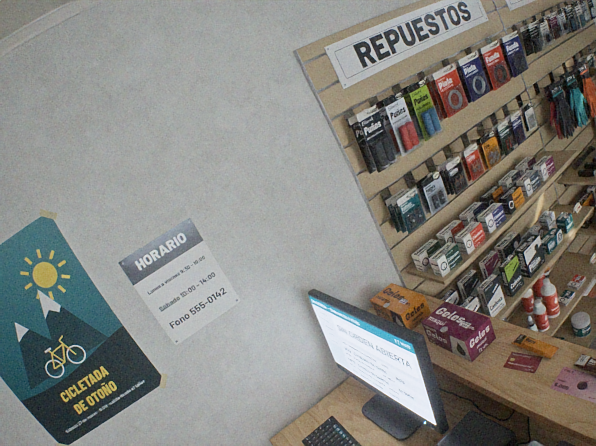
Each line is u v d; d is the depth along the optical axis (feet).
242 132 3.908
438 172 4.498
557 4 6.206
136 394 3.604
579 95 5.844
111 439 3.497
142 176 3.519
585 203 6.193
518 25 5.607
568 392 2.437
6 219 2.982
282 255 4.202
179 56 3.565
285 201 4.170
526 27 5.356
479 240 4.588
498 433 2.608
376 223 4.644
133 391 3.589
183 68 3.594
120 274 3.490
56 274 3.220
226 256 3.935
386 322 3.111
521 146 5.746
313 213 4.324
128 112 3.410
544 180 5.126
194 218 3.767
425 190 4.440
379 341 3.214
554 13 5.510
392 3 4.579
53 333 3.223
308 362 4.442
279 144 4.090
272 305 4.194
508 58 4.980
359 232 4.602
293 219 4.225
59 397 3.252
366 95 4.436
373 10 4.465
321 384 4.544
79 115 3.214
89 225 3.336
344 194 4.475
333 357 4.586
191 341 3.833
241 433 4.138
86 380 3.375
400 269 4.839
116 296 3.484
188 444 3.872
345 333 3.758
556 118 5.592
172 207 3.665
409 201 4.348
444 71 4.416
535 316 5.282
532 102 5.829
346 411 4.147
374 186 4.574
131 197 3.489
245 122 3.913
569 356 2.707
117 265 3.473
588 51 6.697
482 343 3.233
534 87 5.831
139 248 3.555
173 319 3.729
